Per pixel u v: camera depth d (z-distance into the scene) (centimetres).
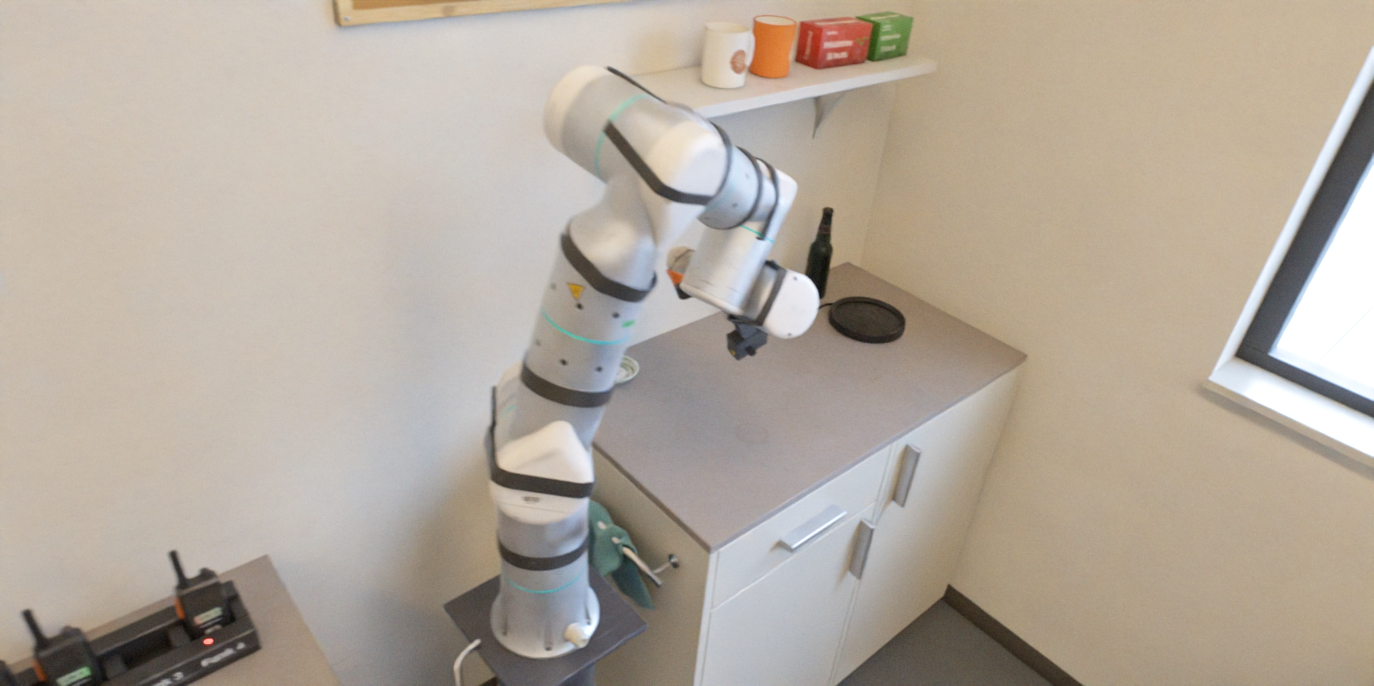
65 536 122.8
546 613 118.6
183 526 134.6
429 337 149.6
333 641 167.3
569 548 113.9
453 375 157.1
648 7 148.8
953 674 227.6
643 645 168.3
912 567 210.3
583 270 84.8
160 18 102.2
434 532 172.2
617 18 145.5
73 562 125.3
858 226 225.6
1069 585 213.8
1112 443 193.1
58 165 102.1
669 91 146.1
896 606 215.9
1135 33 163.6
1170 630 196.1
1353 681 168.8
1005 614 232.7
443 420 160.4
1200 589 187.6
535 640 120.5
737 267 118.5
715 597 146.7
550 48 139.5
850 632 201.6
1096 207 179.6
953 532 219.5
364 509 157.4
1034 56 180.0
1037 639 226.8
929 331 201.4
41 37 95.6
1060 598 217.1
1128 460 191.4
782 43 154.7
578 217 87.3
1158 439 184.6
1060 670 223.4
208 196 114.9
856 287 217.1
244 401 131.8
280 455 140.4
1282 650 177.8
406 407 153.2
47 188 102.4
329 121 121.1
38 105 98.2
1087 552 206.9
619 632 126.0
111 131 104.1
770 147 187.4
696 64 162.1
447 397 158.5
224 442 132.7
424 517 168.5
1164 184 167.9
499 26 131.8
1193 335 172.3
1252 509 173.8
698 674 156.2
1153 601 197.2
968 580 239.3
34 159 100.2
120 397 119.1
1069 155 180.7
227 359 127.0
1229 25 151.4
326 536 154.4
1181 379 176.9
